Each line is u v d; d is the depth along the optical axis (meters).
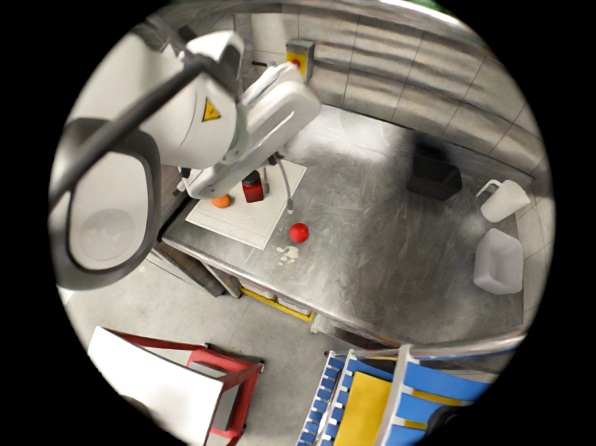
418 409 0.307
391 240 0.714
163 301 1.403
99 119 0.102
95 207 0.104
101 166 0.103
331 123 0.924
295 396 1.159
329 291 0.618
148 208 0.132
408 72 0.672
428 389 0.324
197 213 0.735
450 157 0.824
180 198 0.739
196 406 0.423
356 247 0.696
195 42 0.189
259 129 0.234
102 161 0.103
